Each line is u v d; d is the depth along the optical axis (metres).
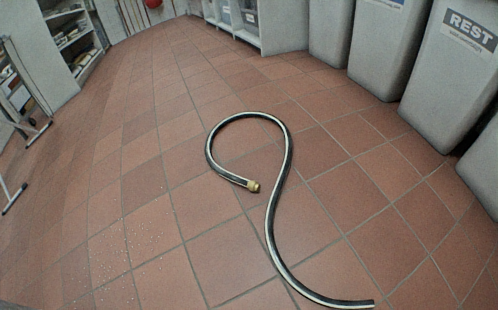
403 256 0.364
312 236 0.391
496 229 0.376
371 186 0.446
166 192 0.445
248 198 0.434
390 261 0.361
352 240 0.385
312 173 0.464
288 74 0.699
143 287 0.336
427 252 0.364
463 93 0.333
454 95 0.361
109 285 0.331
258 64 0.754
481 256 0.346
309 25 0.682
